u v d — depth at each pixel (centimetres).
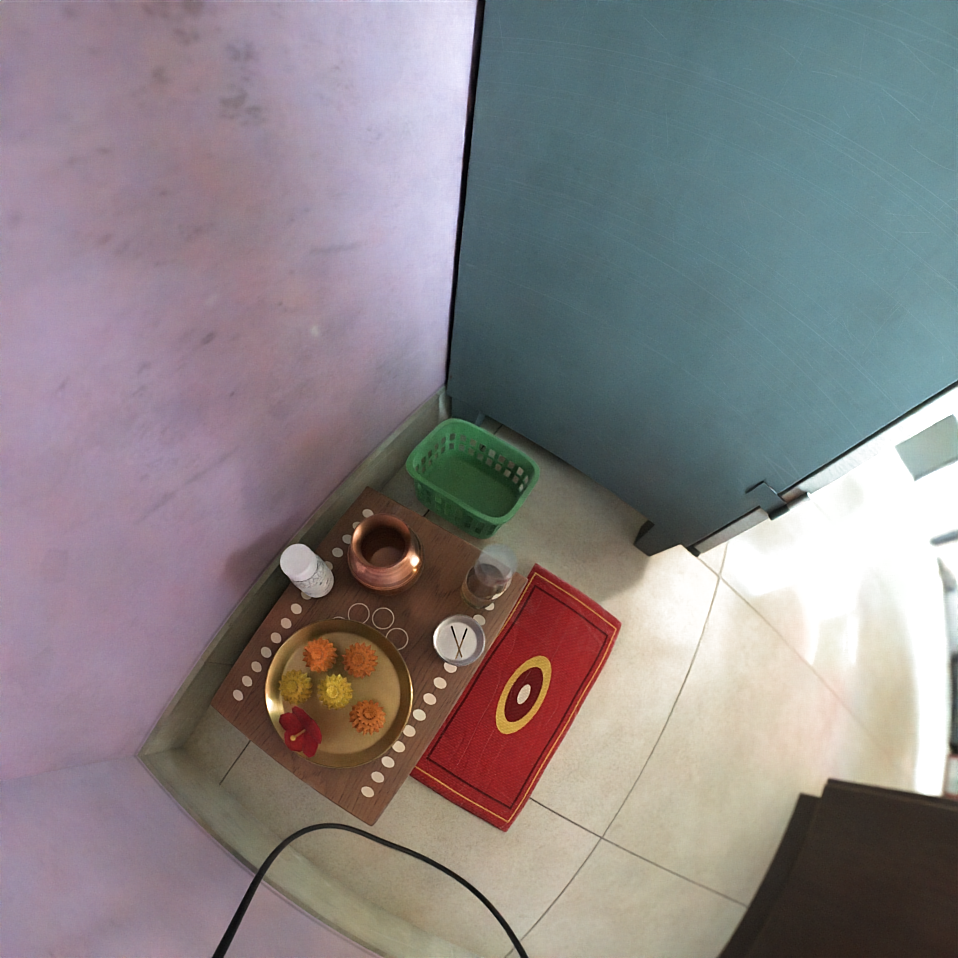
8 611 14.2
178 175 8.5
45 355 9.7
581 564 58.4
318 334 27.0
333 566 45.3
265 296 19.6
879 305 10.0
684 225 16.0
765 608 57.5
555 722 50.0
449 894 41.8
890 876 19.2
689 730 50.0
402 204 21.1
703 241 16.1
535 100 12.4
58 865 15.0
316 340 27.4
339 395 36.1
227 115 7.5
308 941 27.3
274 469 35.0
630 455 43.9
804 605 58.2
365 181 16.8
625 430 41.0
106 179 6.4
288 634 42.4
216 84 6.0
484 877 42.8
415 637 42.9
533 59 9.6
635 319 27.2
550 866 43.3
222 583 38.3
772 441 26.4
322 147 12.3
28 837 14.6
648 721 50.6
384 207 20.2
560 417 46.7
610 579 57.8
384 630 43.1
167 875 23.6
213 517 30.9
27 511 13.2
